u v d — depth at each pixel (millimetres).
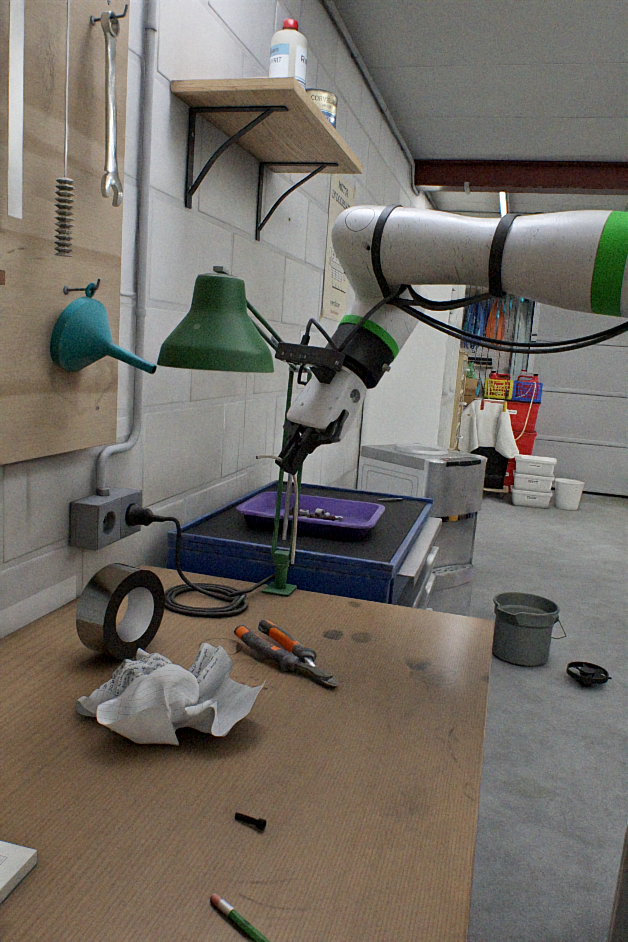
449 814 703
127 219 1239
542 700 2929
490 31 2372
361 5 2260
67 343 988
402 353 3298
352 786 738
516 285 918
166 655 1013
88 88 1023
